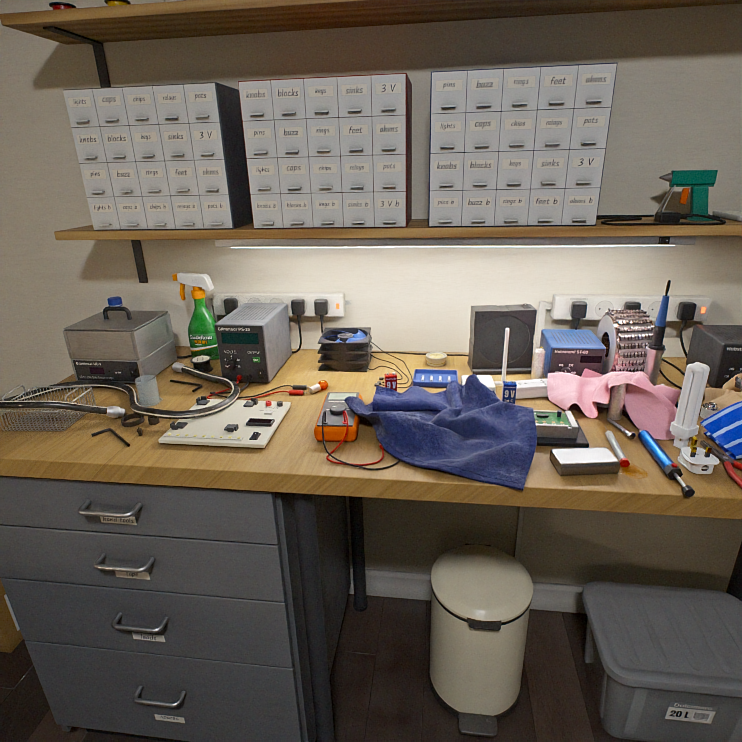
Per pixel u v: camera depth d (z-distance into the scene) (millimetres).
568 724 1293
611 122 1109
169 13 973
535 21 1059
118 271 1390
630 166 1136
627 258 1209
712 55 1042
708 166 1116
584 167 987
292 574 979
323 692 1076
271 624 992
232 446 913
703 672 1152
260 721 1108
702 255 1185
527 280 1258
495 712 1288
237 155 1133
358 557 1555
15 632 1538
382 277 1302
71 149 1283
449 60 1105
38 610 1066
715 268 1192
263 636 1007
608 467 806
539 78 942
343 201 1070
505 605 1180
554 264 1235
